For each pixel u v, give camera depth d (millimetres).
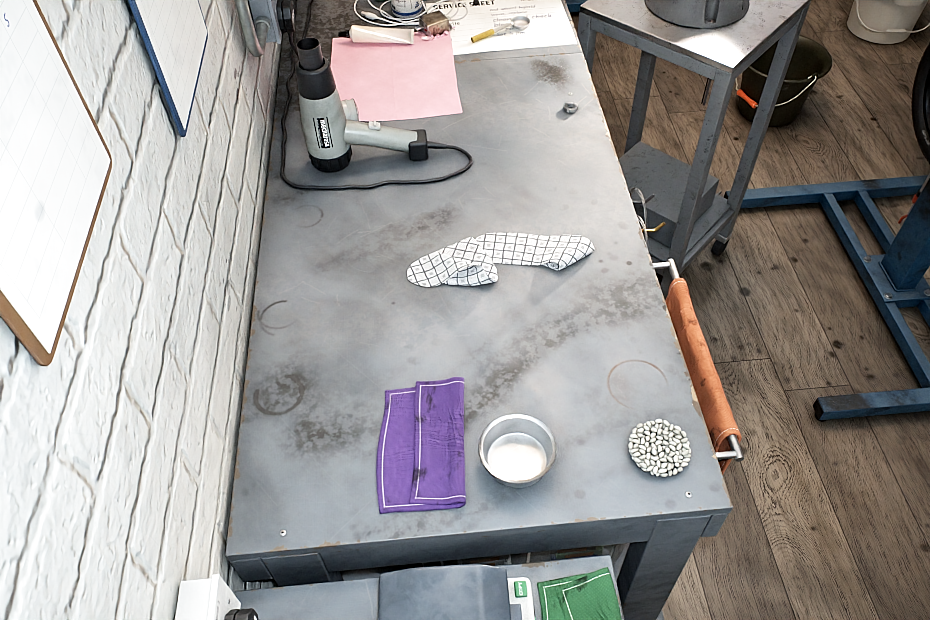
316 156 1322
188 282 889
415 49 1587
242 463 994
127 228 722
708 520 969
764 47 1744
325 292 1175
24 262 517
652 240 2235
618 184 1311
